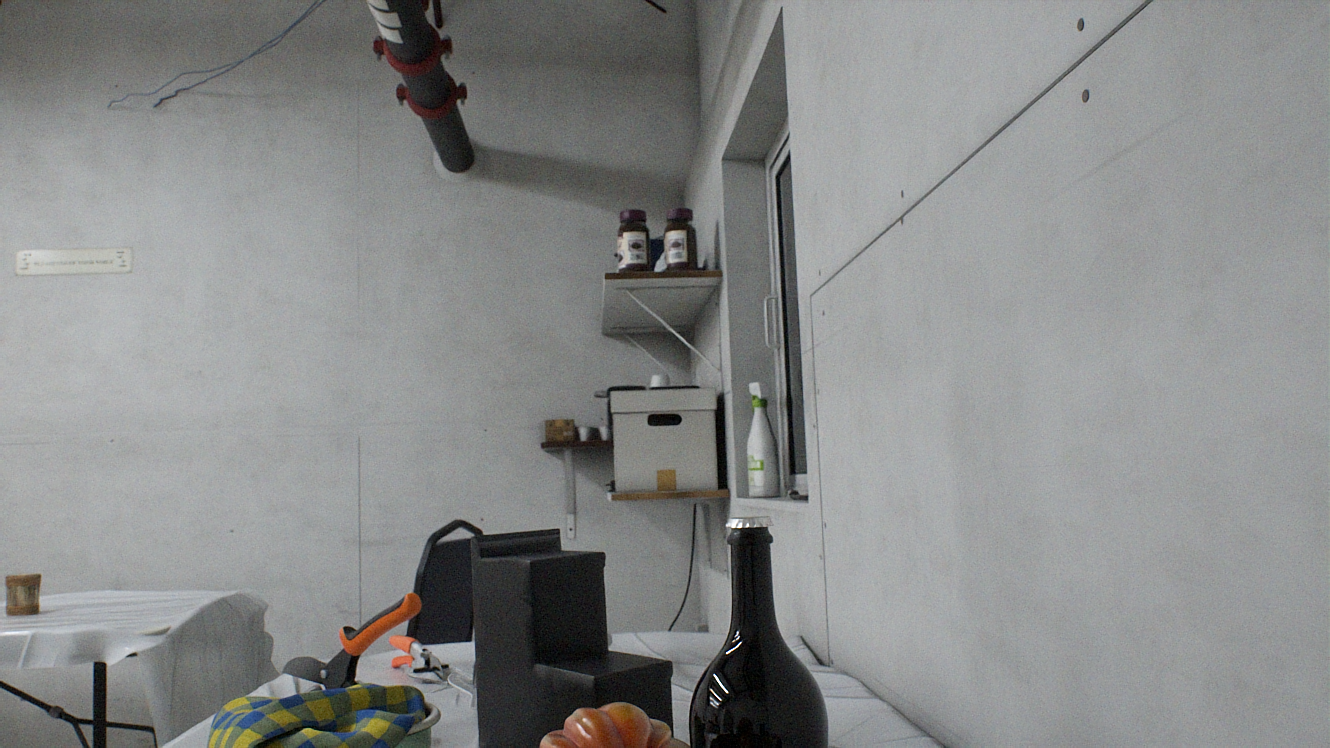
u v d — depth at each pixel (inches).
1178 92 22.86
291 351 132.52
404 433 132.30
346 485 131.09
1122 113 25.32
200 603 102.17
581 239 136.65
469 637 121.95
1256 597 20.62
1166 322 23.68
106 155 133.77
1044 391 30.27
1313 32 18.45
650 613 131.79
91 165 133.50
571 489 129.27
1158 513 24.24
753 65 79.60
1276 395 19.86
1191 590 22.94
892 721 43.05
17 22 134.97
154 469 129.73
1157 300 24.03
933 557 40.68
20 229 131.97
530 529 131.99
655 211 137.73
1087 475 27.75
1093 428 27.34
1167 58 23.24
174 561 128.63
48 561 127.60
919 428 42.00
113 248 132.41
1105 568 26.87
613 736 19.31
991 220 33.86
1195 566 22.76
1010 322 32.59
